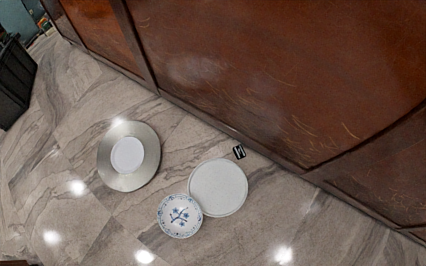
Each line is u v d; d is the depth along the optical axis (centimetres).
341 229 43.0
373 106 15.8
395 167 18.1
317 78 19.7
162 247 45.2
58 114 70.8
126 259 42.1
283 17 16.0
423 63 6.5
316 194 51.0
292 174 55.3
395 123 14.1
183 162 59.0
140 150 60.3
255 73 26.6
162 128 65.2
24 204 46.1
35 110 73.7
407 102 10.9
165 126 65.6
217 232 47.7
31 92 82.4
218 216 48.7
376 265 29.5
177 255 44.0
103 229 46.8
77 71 85.3
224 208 50.5
